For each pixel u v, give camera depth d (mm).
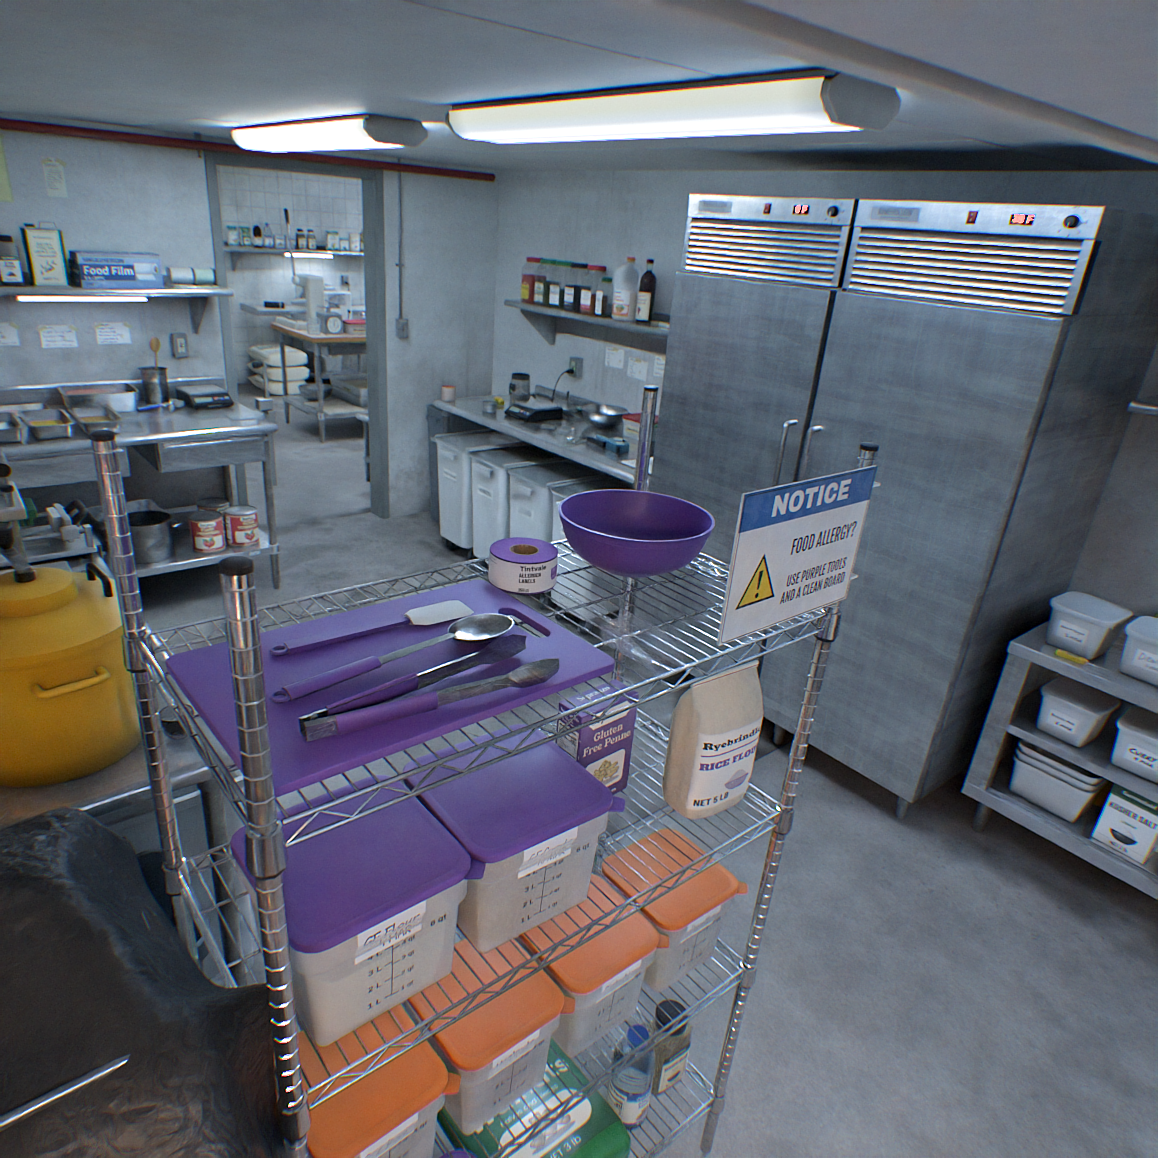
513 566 1203
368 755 818
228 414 4027
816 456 2761
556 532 3976
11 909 864
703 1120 1882
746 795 1468
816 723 3000
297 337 6806
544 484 4357
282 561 4649
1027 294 2187
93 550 2359
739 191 3714
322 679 910
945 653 2550
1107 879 2710
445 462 4649
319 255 8864
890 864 2706
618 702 1310
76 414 3706
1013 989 2277
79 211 3776
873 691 2782
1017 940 2442
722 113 1561
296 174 8604
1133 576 2814
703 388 3080
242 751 684
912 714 2685
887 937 2418
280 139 3074
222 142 4032
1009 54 364
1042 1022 2185
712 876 1503
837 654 2864
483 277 5207
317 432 7333
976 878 2673
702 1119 1884
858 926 2450
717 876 1503
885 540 2628
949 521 2451
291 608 4118
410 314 4988
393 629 1063
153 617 3931
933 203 2320
